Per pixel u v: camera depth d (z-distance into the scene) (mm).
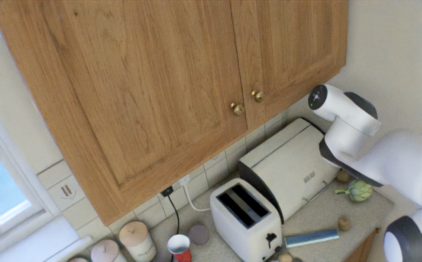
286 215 1357
